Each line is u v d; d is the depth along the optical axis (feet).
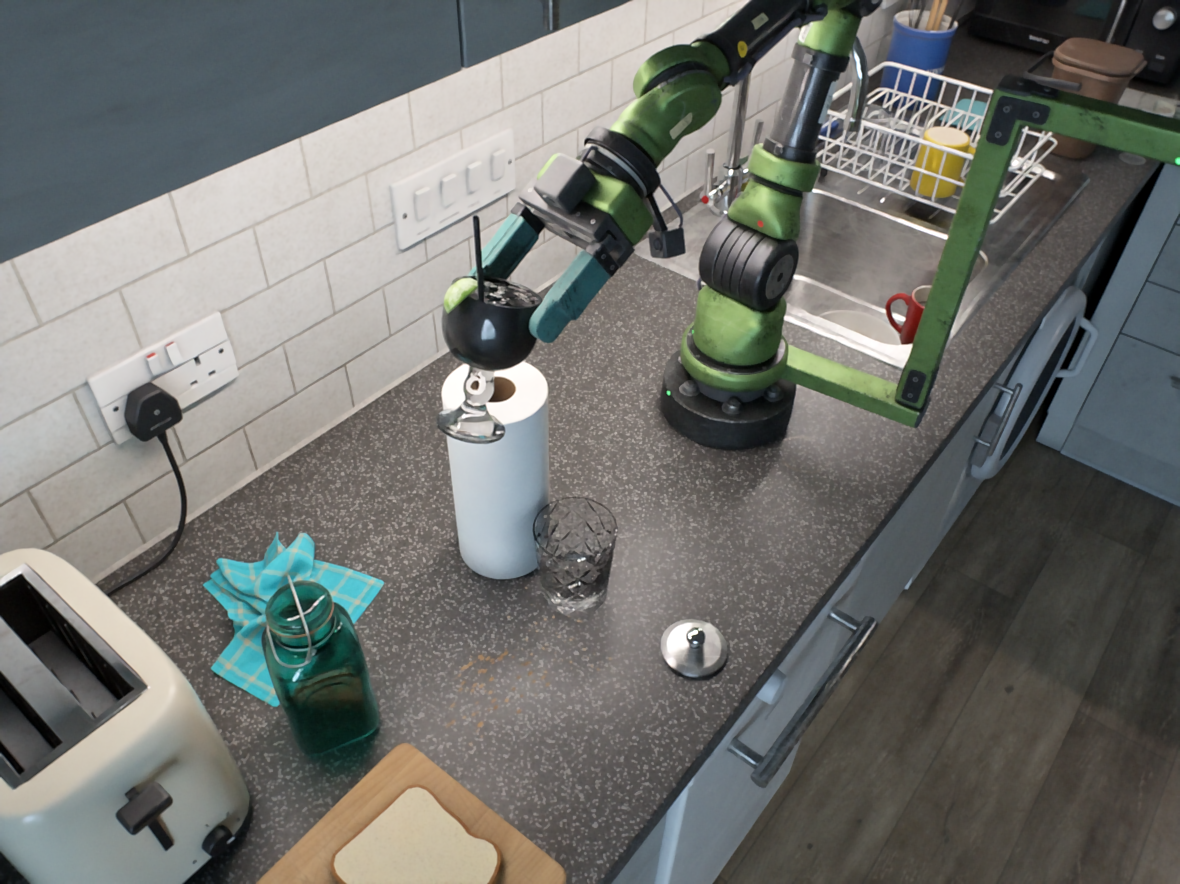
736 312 3.516
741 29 2.507
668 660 3.004
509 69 3.703
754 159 3.267
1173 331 6.802
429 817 2.508
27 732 2.361
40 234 1.481
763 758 3.503
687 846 3.858
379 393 3.960
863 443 3.806
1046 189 5.487
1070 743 6.104
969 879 5.445
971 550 7.318
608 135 2.335
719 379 3.604
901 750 6.048
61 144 1.444
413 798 2.546
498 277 2.510
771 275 3.340
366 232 3.490
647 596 3.213
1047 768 5.971
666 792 2.695
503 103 3.765
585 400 3.967
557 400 3.963
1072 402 7.617
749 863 5.493
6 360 2.611
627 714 2.878
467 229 3.942
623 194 2.280
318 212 3.265
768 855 5.530
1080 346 7.320
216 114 1.632
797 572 3.304
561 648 3.050
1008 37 7.071
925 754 6.030
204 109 1.609
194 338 3.053
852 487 3.620
